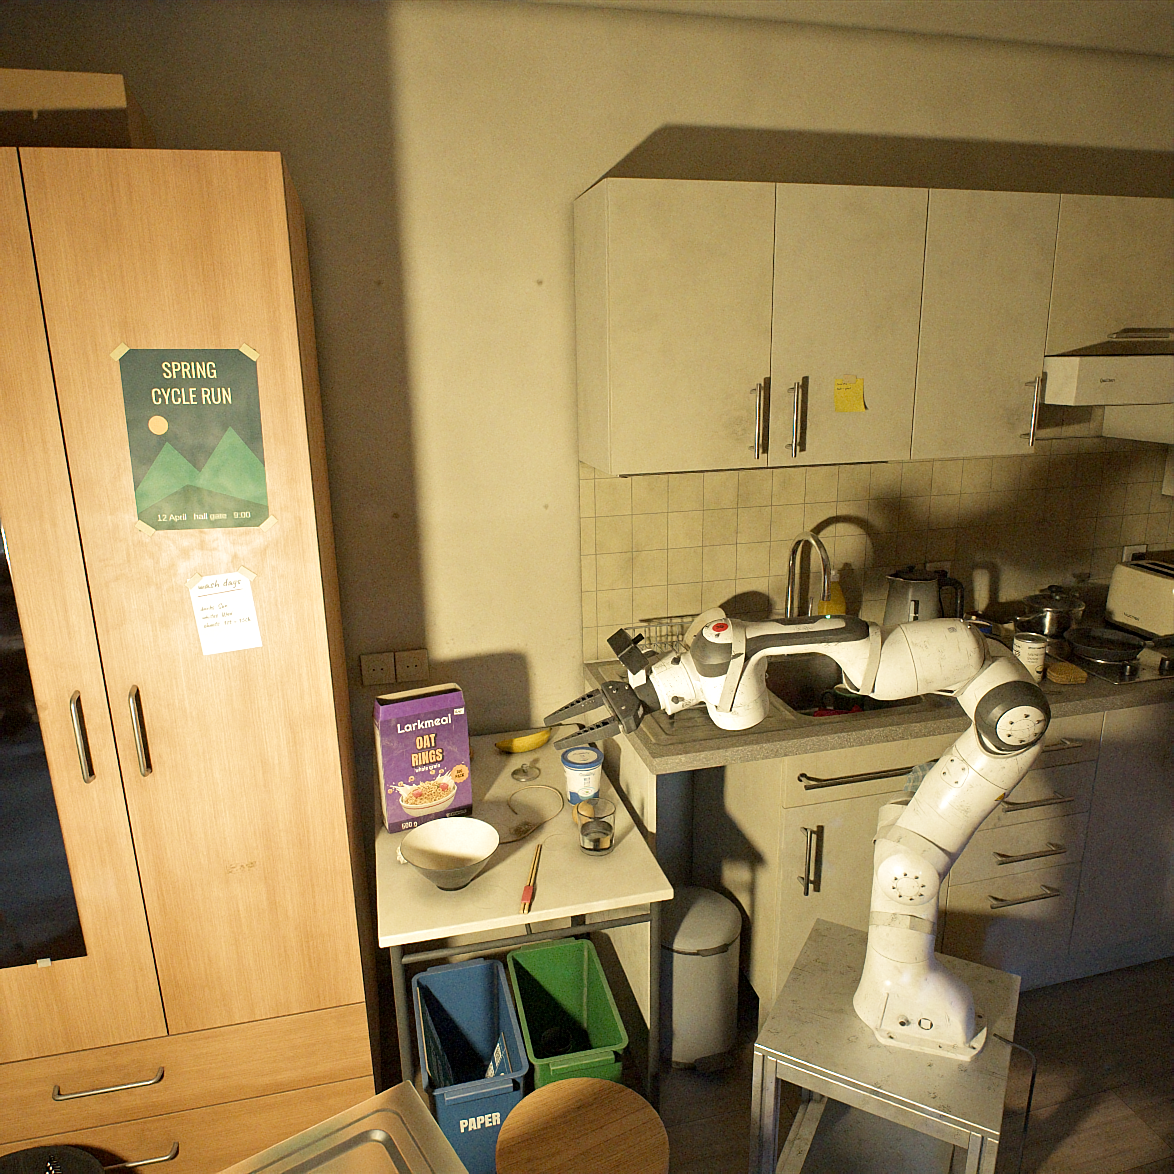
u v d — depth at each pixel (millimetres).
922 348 2064
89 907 1596
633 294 1868
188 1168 1781
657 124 2091
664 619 2407
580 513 2274
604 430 1980
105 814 1562
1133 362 2089
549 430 2211
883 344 2037
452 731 1877
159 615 1501
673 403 1949
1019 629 2550
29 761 1503
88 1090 1655
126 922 1620
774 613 2487
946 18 2083
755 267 1918
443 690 1916
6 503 1400
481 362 2129
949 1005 1460
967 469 2525
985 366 2117
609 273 1846
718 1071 2108
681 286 1889
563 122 2039
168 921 1640
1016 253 2063
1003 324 2101
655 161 2111
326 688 1604
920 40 2194
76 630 1474
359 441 2106
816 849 2018
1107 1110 2008
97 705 1512
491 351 2129
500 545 2254
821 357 2008
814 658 2392
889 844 1402
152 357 1400
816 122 2182
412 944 2478
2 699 1468
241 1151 1802
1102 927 2320
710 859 2462
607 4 1975
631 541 2328
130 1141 1734
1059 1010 2322
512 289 2105
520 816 1931
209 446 1453
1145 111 2394
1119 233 2117
